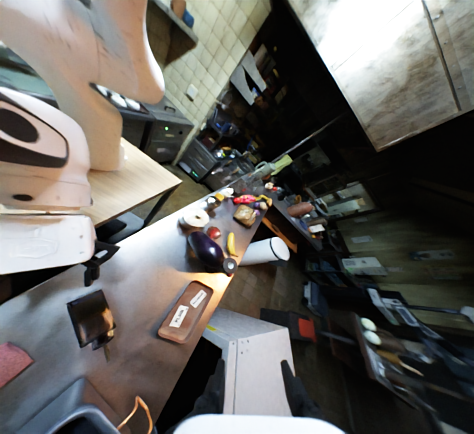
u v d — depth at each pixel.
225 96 1.220
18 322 0.218
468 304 1.938
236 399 0.429
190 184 1.948
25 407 0.191
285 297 2.077
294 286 2.395
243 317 0.882
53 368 0.218
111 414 0.218
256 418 0.073
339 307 2.786
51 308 0.243
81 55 0.206
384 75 0.622
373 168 2.501
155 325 0.322
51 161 0.149
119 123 0.334
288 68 1.369
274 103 1.397
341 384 1.922
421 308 1.606
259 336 0.592
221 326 0.665
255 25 0.833
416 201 2.448
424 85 0.602
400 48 0.564
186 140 1.556
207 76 1.089
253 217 0.738
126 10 0.173
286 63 1.241
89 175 0.402
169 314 0.347
